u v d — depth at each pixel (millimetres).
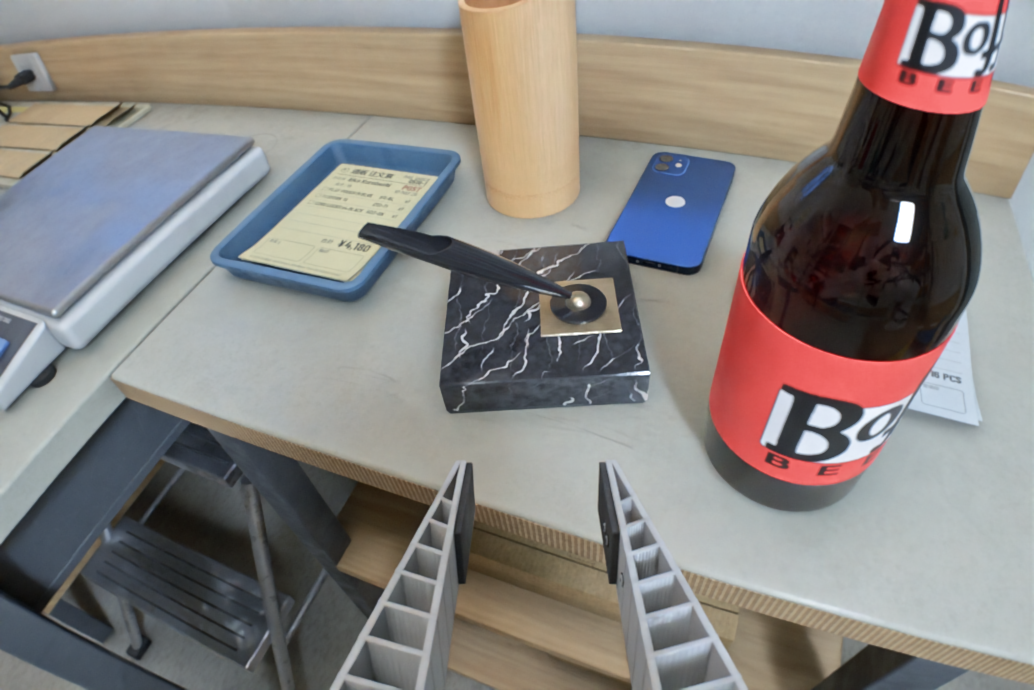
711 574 284
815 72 443
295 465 563
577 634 600
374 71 597
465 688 1026
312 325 429
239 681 1063
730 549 290
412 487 341
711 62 470
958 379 335
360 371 394
